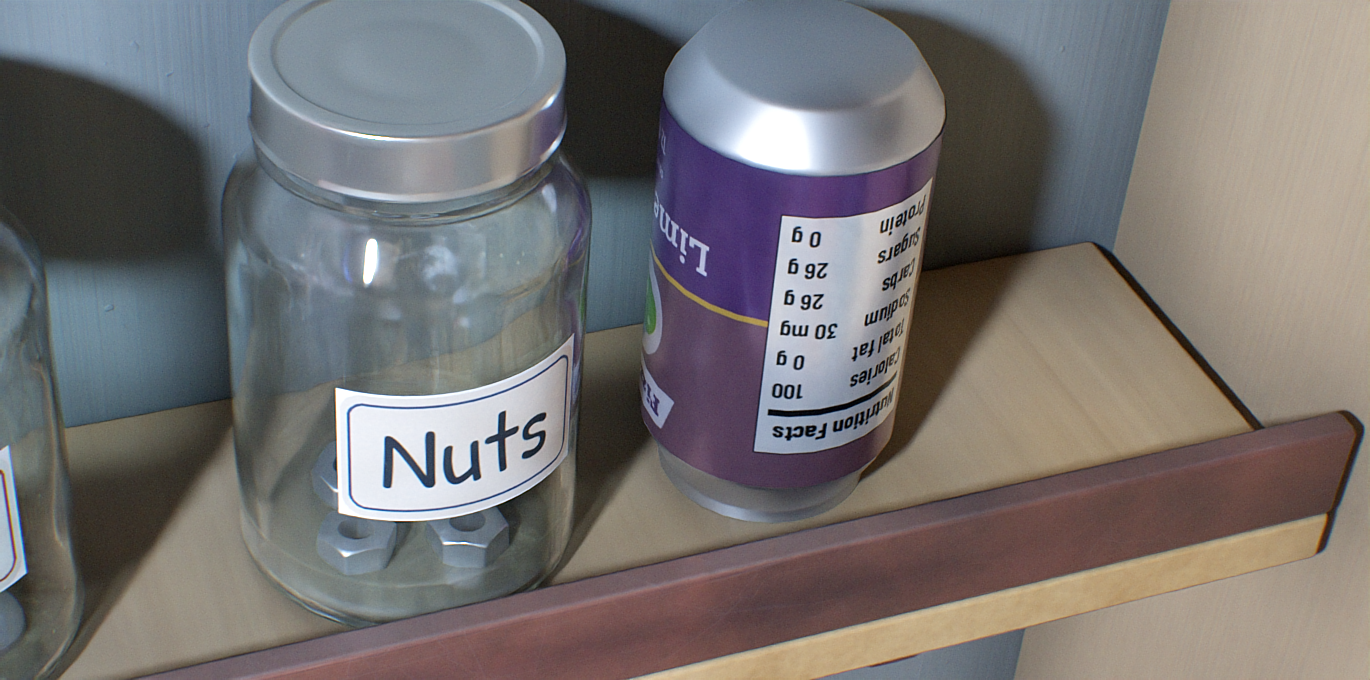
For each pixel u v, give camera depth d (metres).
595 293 0.634
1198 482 0.572
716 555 0.529
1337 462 0.589
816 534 0.537
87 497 0.570
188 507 0.570
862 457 0.572
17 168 0.542
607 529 0.576
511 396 0.503
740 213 0.519
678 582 0.522
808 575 0.536
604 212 0.618
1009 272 0.675
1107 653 0.750
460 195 0.472
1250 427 0.628
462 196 0.472
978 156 0.657
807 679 0.560
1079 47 0.646
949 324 0.653
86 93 0.537
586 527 0.575
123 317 0.579
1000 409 0.625
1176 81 0.653
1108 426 0.623
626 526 0.577
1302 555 0.608
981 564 0.559
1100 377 0.640
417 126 0.464
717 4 0.590
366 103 0.471
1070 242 0.693
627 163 0.610
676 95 0.524
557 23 0.575
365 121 0.464
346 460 0.504
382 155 0.463
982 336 0.650
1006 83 0.644
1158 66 0.660
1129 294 0.671
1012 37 0.635
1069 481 0.559
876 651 0.564
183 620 0.540
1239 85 0.625
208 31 0.539
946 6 0.619
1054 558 0.568
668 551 0.571
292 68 0.479
